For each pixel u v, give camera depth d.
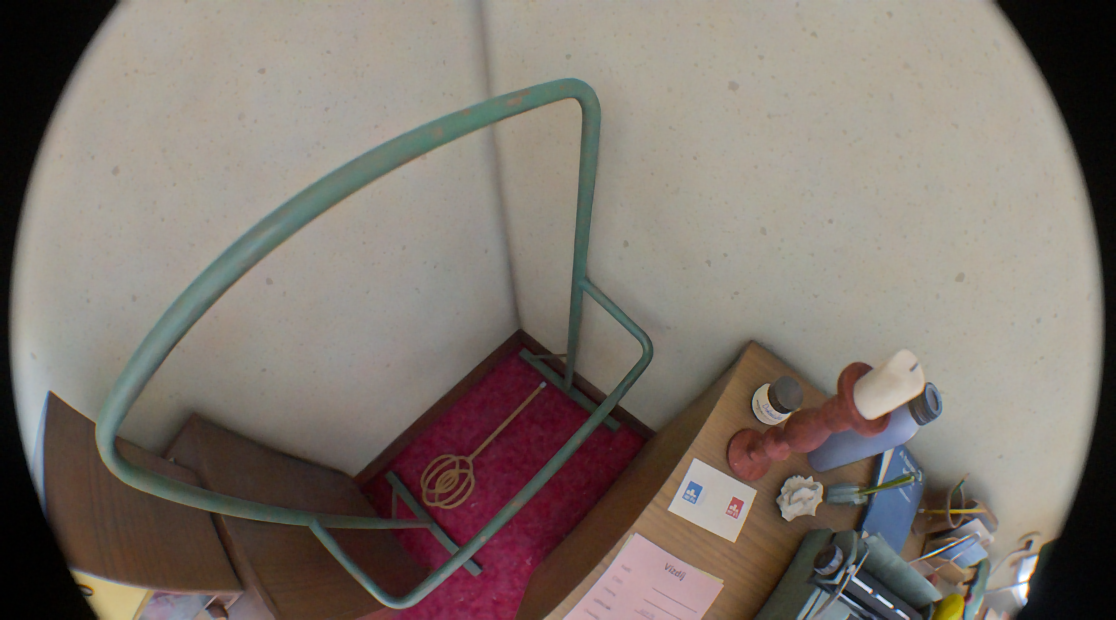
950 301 0.200
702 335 0.603
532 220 0.749
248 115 0.245
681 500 0.357
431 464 1.061
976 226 0.133
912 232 0.213
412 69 0.398
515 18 0.373
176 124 0.156
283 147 0.321
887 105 0.158
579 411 1.196
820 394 0.431
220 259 0.151
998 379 0.148
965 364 0.201
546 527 0.958
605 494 0.957
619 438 1.136
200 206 0.253
